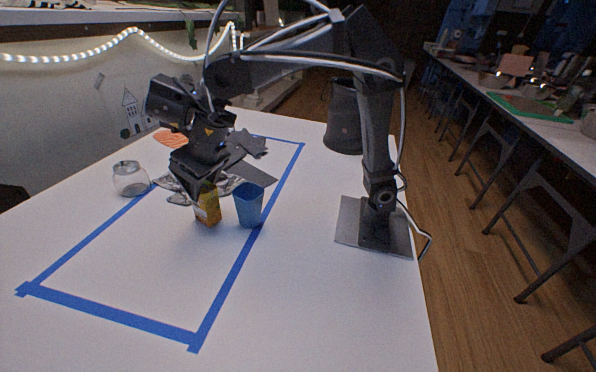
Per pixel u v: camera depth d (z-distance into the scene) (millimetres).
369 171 517
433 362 402
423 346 420
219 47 1526
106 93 909
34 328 387
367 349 408
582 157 1019
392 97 421
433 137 3069
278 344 401
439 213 1859
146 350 378
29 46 676
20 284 440
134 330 398
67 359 359
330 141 964
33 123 722
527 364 1071
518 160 2759
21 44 660
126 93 987
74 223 561
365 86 404
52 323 395
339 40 355
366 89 407
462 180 2287
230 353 385
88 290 443
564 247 1689
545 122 1446
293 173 814
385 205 558
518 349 1118
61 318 402
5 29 616
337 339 416
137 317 414
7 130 671
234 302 450
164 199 654
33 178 752
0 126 656
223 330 411
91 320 404
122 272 476
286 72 384
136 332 396
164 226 579
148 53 1045
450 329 1162
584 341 955
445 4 4810
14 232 526
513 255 1583
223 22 1486
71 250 504
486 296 1323
